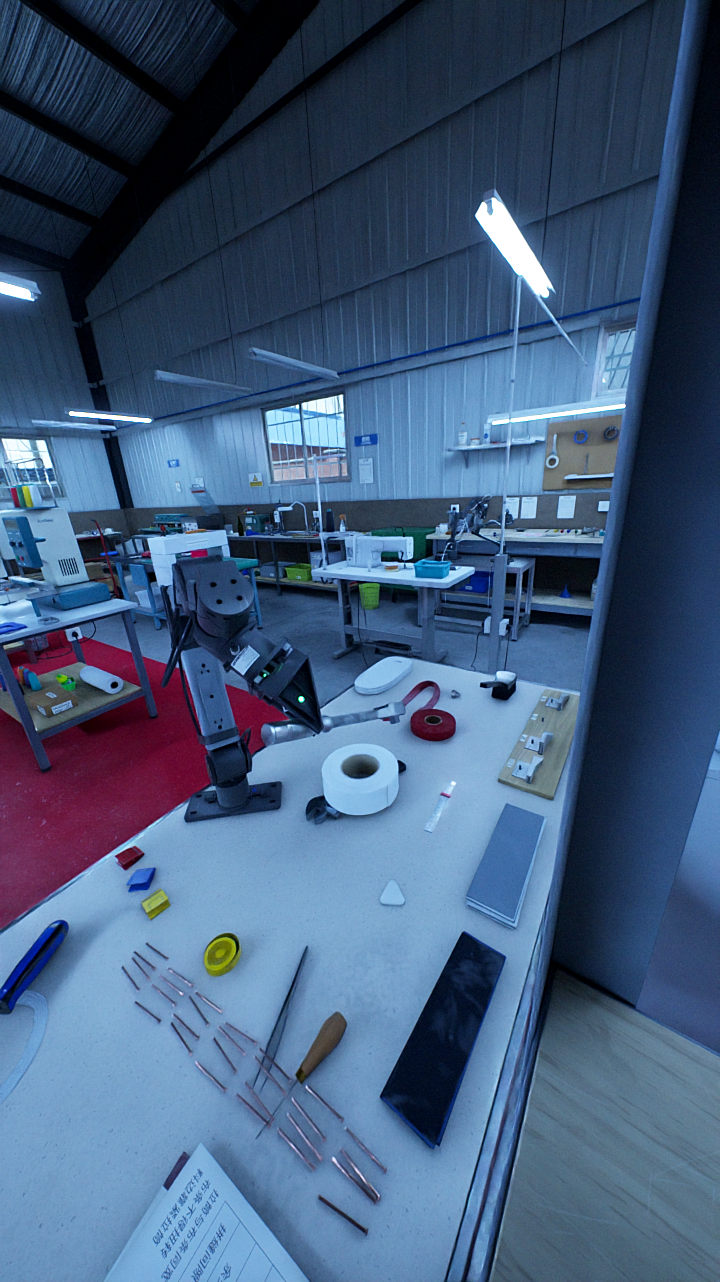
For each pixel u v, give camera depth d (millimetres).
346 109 4127
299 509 5992
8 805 2013
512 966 538
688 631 126
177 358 6576
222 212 5278
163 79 4786
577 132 3277
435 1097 416
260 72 4453
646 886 160
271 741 478
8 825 1887
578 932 185
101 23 4191
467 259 3962
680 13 2829
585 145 3286
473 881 635
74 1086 450
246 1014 504
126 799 2008
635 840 157
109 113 5018
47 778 2195
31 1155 404
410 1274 332
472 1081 437
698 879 799
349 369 5011
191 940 591
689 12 69
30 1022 508
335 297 4820
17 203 5994
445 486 4815
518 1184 136
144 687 2640
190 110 5030
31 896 1539
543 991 189
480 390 4280
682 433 112
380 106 3967
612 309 3509
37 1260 348
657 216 78
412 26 3643
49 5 3959
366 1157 391
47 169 5567
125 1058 470
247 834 769
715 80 90
